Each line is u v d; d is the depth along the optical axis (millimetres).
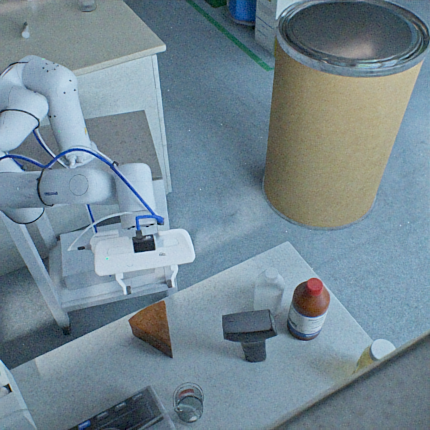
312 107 1882
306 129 1971
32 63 1329
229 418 928
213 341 1032
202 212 2457
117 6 2022
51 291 1770
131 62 1801
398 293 2138
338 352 1014
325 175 2105
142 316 997
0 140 1228
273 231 2373
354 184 2153
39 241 2186
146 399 894
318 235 2354
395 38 1832
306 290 934
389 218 2422
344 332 1044
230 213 2451
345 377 979
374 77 1729
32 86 1339
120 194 1008
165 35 3604
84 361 1005
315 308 934
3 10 2006
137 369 993
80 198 986
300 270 1149
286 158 2160
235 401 949
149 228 2109
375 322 2046
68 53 1785
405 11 1982
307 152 2050
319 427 394
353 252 2286
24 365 1000
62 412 937
